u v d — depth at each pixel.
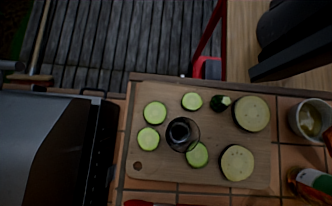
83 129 0.274
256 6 0.532
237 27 0.511
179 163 0.276
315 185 0.245
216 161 0.282
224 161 0.272
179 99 0.296
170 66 1.273
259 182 0.282
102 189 0.379
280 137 0.318
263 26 0.485
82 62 1.219
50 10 1.272
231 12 0.519
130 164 0.269
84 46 1.243
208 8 1.403
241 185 0.278
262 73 0.061
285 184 0.302
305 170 0.280
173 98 0.295
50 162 0.199
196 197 0.284
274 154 0.310
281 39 0.055
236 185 0.278
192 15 1.405
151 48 1.288
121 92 1.203
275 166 0.306
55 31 1.244
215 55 1.326
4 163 0.167
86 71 1.209
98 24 1.286
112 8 1.322
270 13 0.476
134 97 0.308
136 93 0.309
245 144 0.292
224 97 0.262
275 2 0.509
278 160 0.311
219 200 0.287
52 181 0.206
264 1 0.538
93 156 0.318
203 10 1.394
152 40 1.301
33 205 0.178
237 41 0.501
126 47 1.275
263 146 0.294
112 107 0.406
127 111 0.302
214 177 0.277
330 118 0.295
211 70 1.029
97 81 1.207
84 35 1.274
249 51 0.499
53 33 1.240
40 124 0.197
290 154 0.313
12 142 0.178
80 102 0.256
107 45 1.261
